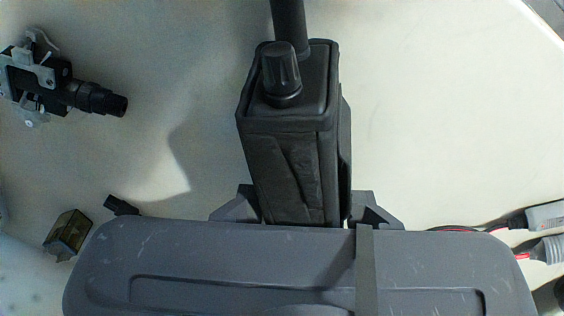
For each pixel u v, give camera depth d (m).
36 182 0.332
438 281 0.149
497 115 0.220
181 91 0.238
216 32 0.206
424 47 0.197
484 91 0.210
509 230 0.295
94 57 0.225
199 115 0.250
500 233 0.299
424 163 0.255
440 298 0.144
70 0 0.198
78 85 0.224
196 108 0.246
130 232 0.165
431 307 0.140
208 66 0.222
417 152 0.249
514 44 0.186
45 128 0.277
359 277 0.137
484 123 0.225
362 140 0.248
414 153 0.250
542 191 0.259
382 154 0.254
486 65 0.198
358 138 0.247
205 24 0.203
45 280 0.427
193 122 0.255
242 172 0.284
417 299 0.143
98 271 0.139
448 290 0.146
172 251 0.157
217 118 0.250
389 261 0.158
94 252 0.147
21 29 0.214
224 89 0.233
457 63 0.200
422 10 0.182
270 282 0.146
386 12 0.186
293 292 0.145
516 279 0.148
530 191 0.261
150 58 0.222
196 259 0.154
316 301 0.142
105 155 0.290
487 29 0.183
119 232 0.164
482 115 0.221
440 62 0.201
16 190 0.348
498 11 0.175
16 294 0.397
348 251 0.163
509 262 0.158
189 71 0.226
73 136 0.279
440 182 0.266
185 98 0.241
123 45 0.217
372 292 0.129
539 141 0.228
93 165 0.301
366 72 0.213
